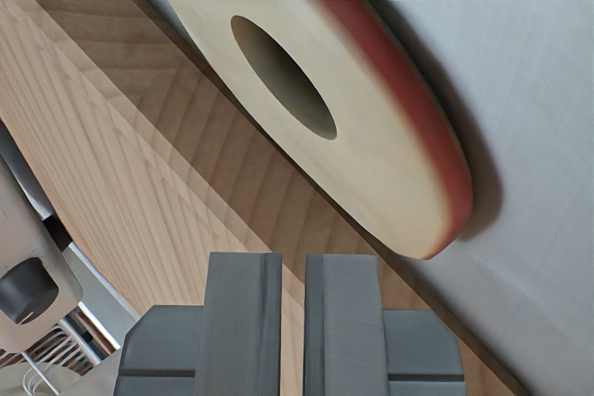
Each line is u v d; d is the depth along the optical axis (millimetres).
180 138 254
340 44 168
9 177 662
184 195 264
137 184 305
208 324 121
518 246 191
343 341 120
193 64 258
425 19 161
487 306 224
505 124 164
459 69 164
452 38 159
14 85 361
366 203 210
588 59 135
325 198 250
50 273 790
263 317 123
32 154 455
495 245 199
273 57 210
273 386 114
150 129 255
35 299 741
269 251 247
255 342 119
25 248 735
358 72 170
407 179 184
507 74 154
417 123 171
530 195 174
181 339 126
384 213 205
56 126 350
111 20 261
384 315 131
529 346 220
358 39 167
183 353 125
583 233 168
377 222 212
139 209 332
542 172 165
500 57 152
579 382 212
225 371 115
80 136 326
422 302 243
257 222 248
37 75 312
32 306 745
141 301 513
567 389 220
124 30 261
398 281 244
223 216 251
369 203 208
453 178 178
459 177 179
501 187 180
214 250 282
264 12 184
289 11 175
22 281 742
